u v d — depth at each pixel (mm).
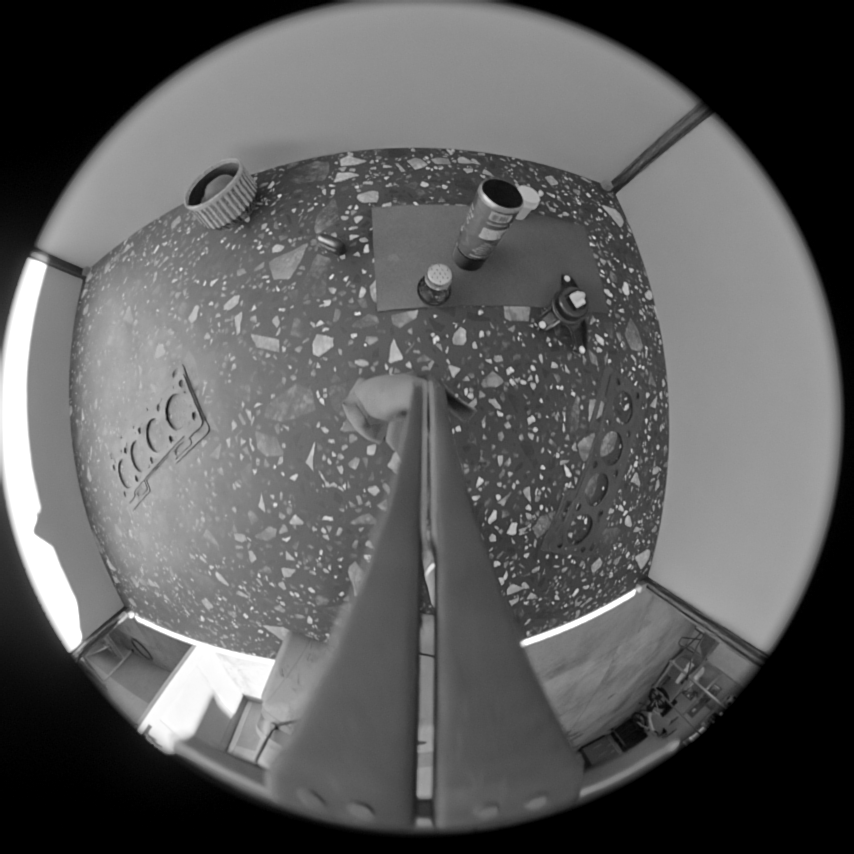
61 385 321
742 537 265
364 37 116
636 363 525
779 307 155
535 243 485
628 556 552
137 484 411
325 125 332
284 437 457
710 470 399
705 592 330
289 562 466
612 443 524
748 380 277
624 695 1635
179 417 430
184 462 434
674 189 302
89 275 345
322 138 371
